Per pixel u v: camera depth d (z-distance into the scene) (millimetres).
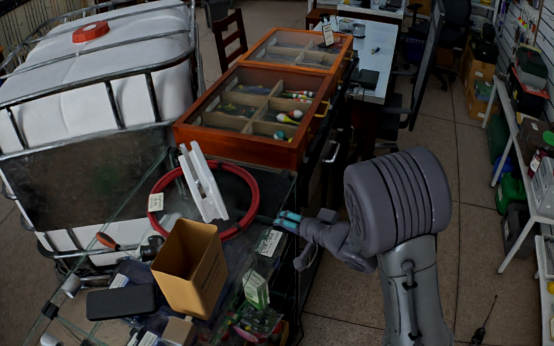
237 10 2442
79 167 1262
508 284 1745
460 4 3111
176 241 642
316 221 590
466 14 3120
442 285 1794
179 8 1803
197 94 1389
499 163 2234
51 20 1864
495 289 1733
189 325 595
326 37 1415
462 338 1541
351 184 321
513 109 2170
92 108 1171
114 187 1362
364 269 512
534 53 2050
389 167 306
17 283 1746
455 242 2007
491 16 3874
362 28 2325
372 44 2296
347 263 535
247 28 4680
